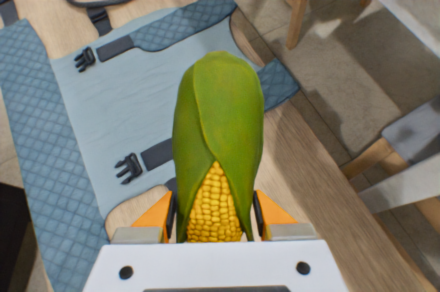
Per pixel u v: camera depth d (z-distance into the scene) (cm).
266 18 111.0
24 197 70.6
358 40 103.5
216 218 15.9
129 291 10.4
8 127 103.6
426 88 94.2
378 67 98.7
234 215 16.3
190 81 16.2
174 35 52.5
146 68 50.8
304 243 12.5
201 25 52.6
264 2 114.1
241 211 16.1
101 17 55.9
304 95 97.5
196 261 11.6
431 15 23.8
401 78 96.4
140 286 10.6
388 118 91.6
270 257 11.8
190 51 51.5
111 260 11.7
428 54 98.8
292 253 12.0
